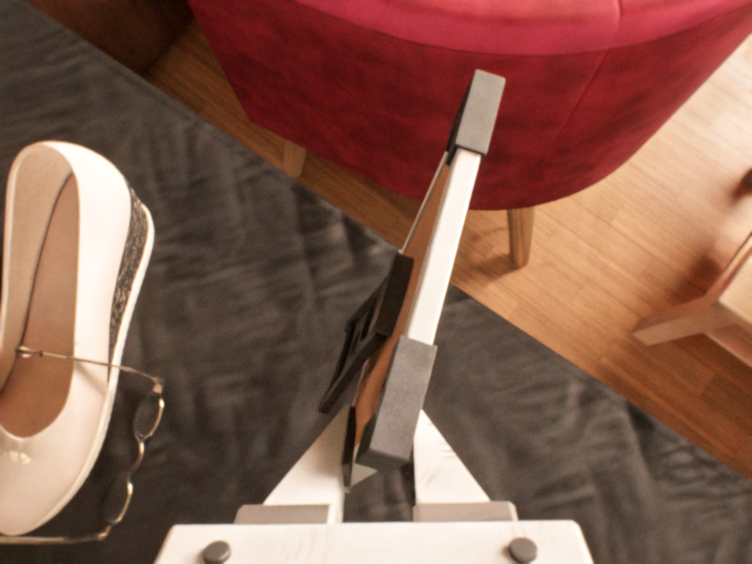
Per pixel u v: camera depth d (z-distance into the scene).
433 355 0.181
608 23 0.524
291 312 0.447
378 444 0.170
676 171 1.268
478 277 1.242
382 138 0.819
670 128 1.285
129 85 0.485
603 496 0.416
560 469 0.420
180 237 0.461
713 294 0.930
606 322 1.216
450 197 0.203
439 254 0.195
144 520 0.424
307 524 0.140
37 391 0.428
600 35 0.532
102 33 1.111
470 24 0.544
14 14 0.501
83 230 0.365
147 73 1.354
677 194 1.259
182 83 1.346
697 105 1.292
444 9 0.547
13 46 0.496
